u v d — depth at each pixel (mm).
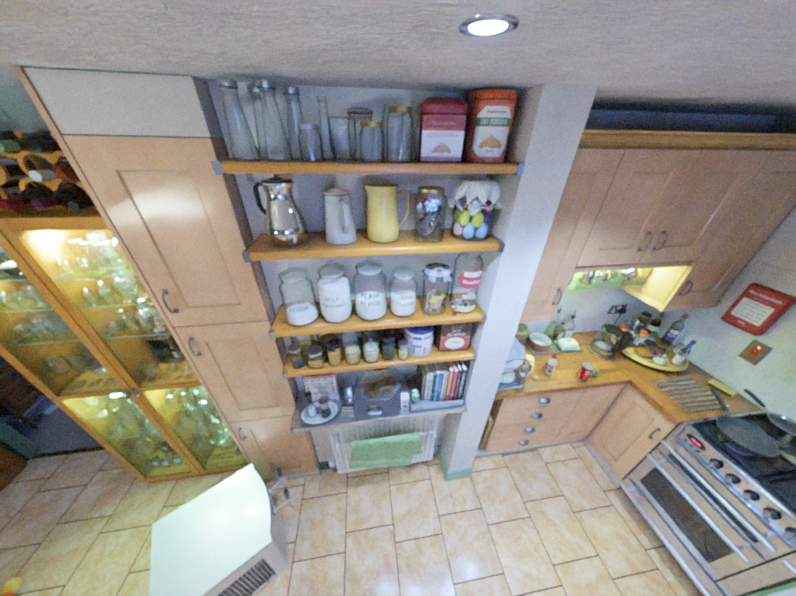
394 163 789
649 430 1682
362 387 1584
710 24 363
